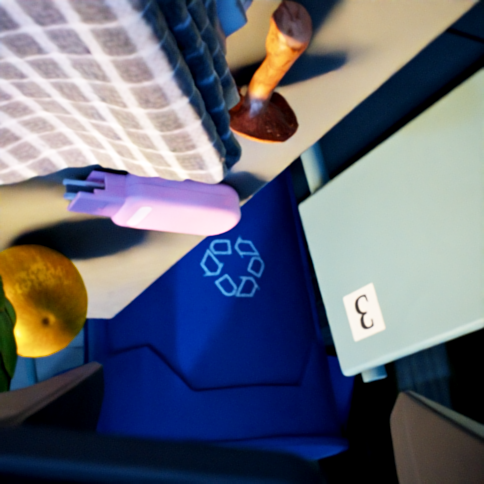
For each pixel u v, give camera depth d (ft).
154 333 4.856
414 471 0.507
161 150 0.646
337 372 5.763
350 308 1.793
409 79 5.418
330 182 1.850
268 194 5.505
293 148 1.178
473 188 1.464
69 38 0.502
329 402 5.098
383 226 1.688
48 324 1.279
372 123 5.978
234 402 4.585
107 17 0.469
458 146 1.494
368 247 1.734
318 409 4.908
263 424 4.577
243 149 1.162
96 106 0.604
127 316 5.004
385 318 1.691
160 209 1.183
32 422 0.369
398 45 0.946
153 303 4.937
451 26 4.866
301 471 0.167
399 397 0.561
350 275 1.792
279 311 5.075
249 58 0.935
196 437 4.487
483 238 1.447
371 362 1.738
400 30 0.916
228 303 4.908
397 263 1.653
